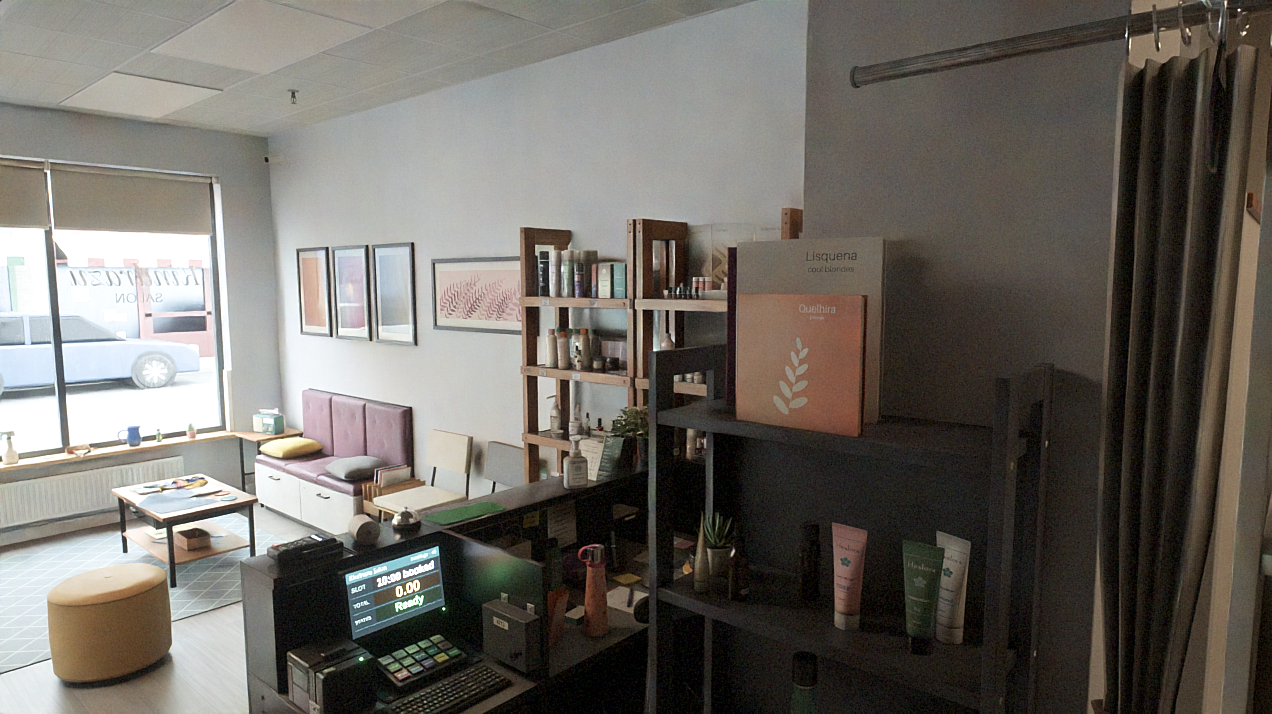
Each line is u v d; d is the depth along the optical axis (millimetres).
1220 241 917
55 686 3435
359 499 5077
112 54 4078
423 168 5021
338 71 4425
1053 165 1131
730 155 3468
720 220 3532
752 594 1368
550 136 4219
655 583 1400
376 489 5003
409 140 5098
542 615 2033
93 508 5603
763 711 1544
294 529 5597
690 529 3204
